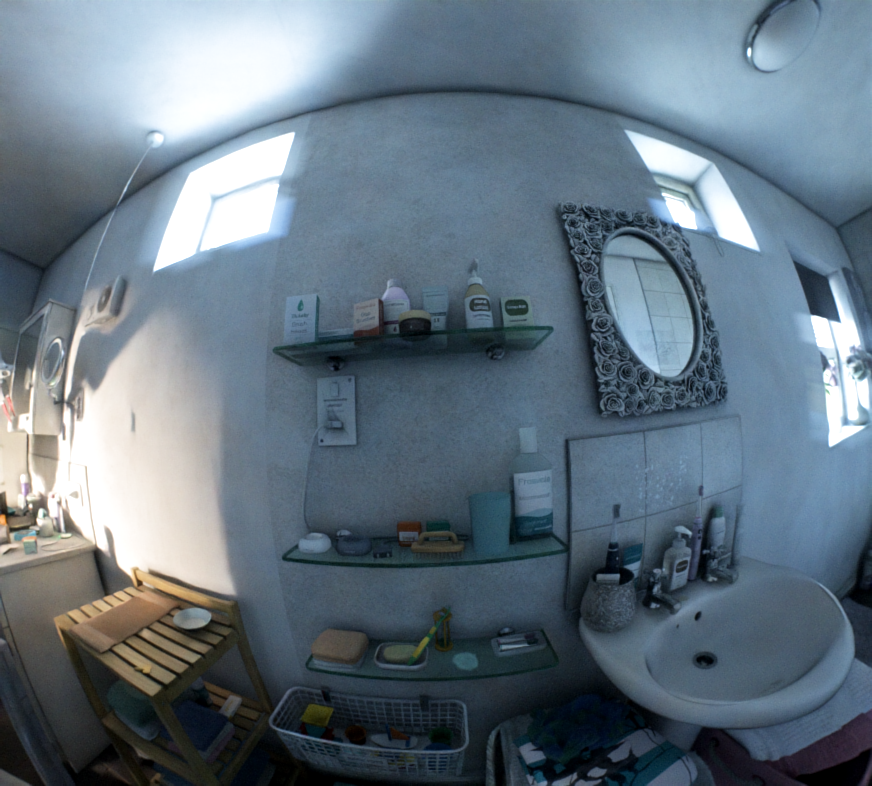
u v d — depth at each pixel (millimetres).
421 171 685
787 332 574
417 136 707
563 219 631
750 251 620
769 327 582
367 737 464
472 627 541
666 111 610
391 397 611
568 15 351
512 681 512
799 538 473
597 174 666
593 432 582
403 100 741
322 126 740
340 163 705
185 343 657
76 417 644
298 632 552
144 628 361
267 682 530
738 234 707
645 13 253
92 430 650
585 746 237
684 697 176
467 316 560
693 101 498
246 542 586
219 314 660
